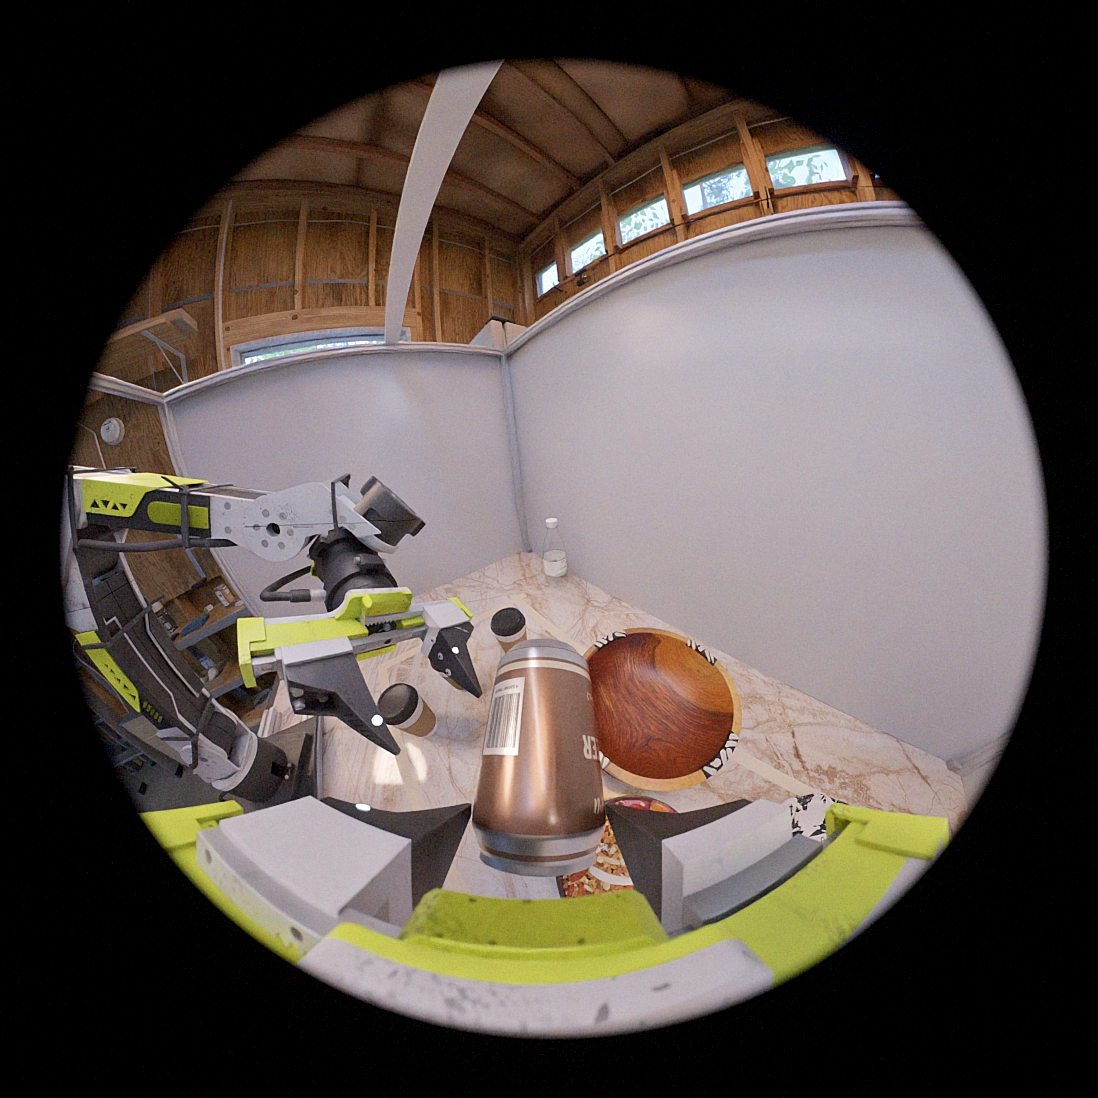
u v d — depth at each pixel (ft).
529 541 2.641
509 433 2.041
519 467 2.224
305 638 0.246
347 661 0.261
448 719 0.908
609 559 1.701
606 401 1.183
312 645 0.227
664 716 0.832
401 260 0.396
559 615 1.647
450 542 2.041
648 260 0.523
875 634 0.388
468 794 0.581
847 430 0.366
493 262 2.834
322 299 1.342
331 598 0.377
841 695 0.510
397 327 0.877
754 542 0.835
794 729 0.564
